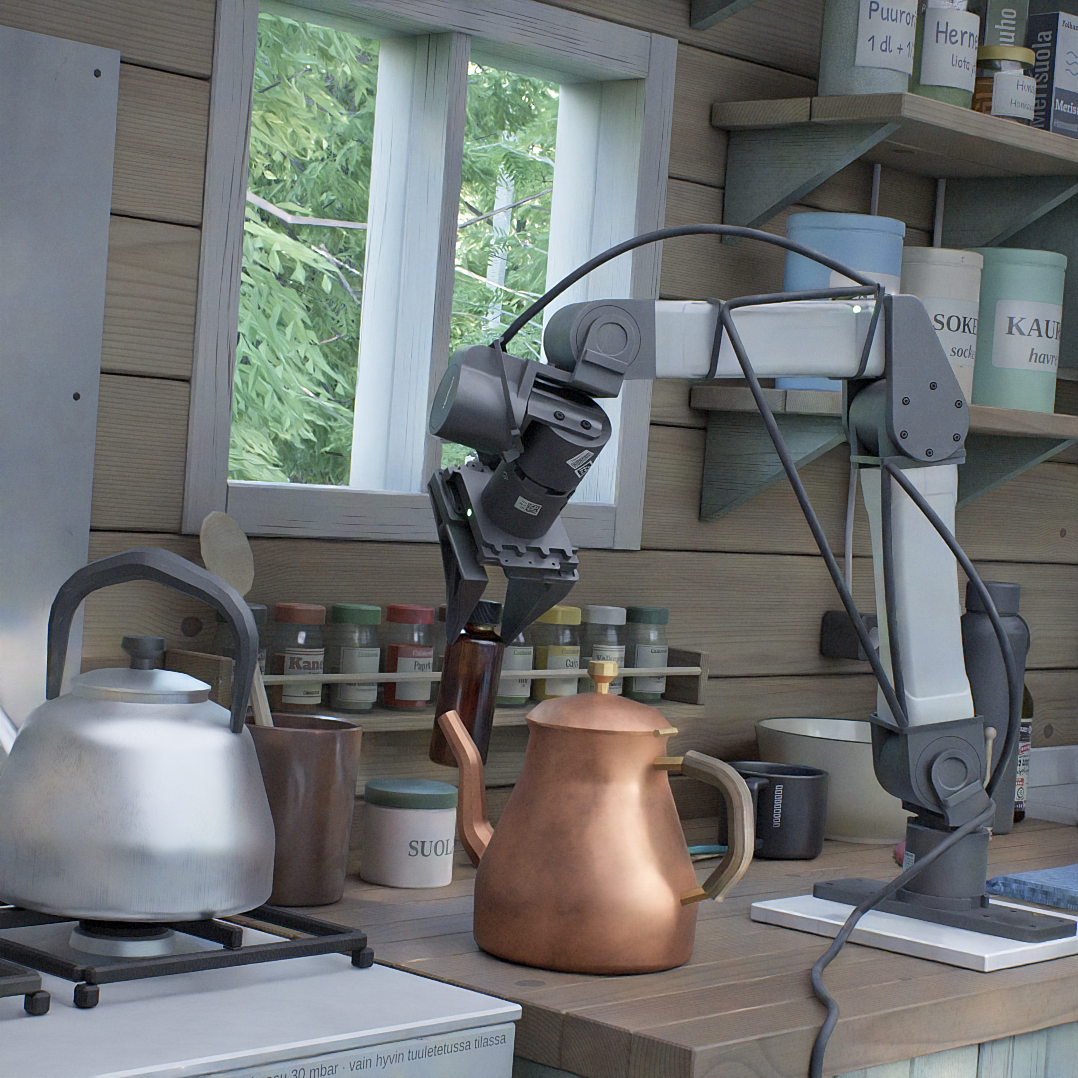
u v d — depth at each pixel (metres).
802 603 2.505
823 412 2.235
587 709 1.642
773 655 2.476
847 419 1.858
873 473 1.830
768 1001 1.575
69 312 1.812
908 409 1.785
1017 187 2.548
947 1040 1.630
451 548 1.827
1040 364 2.479
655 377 1.740
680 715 2.261
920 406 1.787
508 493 1.768
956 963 1.734
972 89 2.346
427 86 2.111
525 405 1.719
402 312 2.126
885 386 1.820
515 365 1.725
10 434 1.782
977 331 2.483
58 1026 1.356
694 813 2.377
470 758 1.730
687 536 2.362
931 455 1.792
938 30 2.319
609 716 1.637
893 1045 1.584
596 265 1.755
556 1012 1.507
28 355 1.788
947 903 1.829
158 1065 1.288
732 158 2.354
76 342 1.818
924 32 2.320
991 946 1.750
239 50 1.910
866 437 1.834
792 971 1.677
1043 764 2.846
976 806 1.822
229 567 1.876
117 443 1.858
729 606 2.418
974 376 2.484
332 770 1.776
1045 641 2.855
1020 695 2.418
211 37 1.894
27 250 1.781
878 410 1.806
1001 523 2.767
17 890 1.482
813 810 2.161
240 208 1.923
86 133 1.811
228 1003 1.439
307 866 1.773
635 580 2.311
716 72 2.341
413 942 1.681
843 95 2.231
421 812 1.885
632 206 2.271
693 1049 1.433
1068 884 2.041
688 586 2.369
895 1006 1.589
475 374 1.714
